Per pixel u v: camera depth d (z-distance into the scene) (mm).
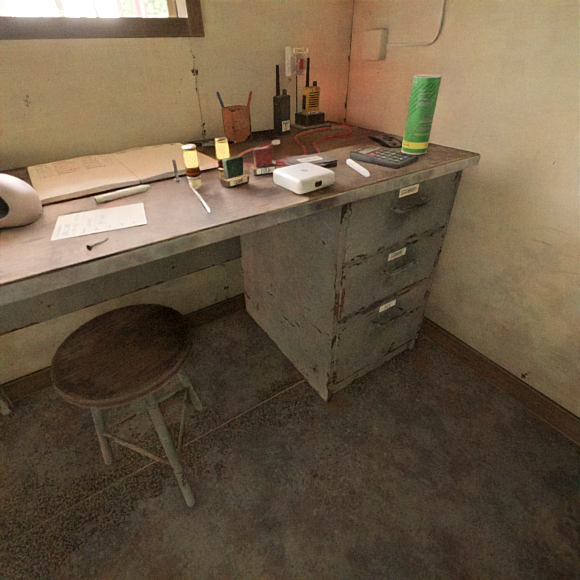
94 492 951
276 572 797
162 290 1332
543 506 895
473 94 973
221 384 1244
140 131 1038
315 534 856
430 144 1002
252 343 1412
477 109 977
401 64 1131
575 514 878
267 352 1368
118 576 798
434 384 1220
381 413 1131
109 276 1147
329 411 1142
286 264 1088
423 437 1058
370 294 992
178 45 989
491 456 1005
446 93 1036
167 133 1082
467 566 797
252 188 731
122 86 963
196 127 1120
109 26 886
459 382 1225
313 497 926
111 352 754
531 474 961
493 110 943
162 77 1004
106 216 625
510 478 954
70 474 993
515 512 885
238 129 1061
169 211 640
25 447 1065
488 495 919
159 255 553
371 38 1161
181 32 975
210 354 1367
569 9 752
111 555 831
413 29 1060
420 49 1061
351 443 1048
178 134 1100
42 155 938
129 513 906
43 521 896
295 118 1230
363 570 796
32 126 899
